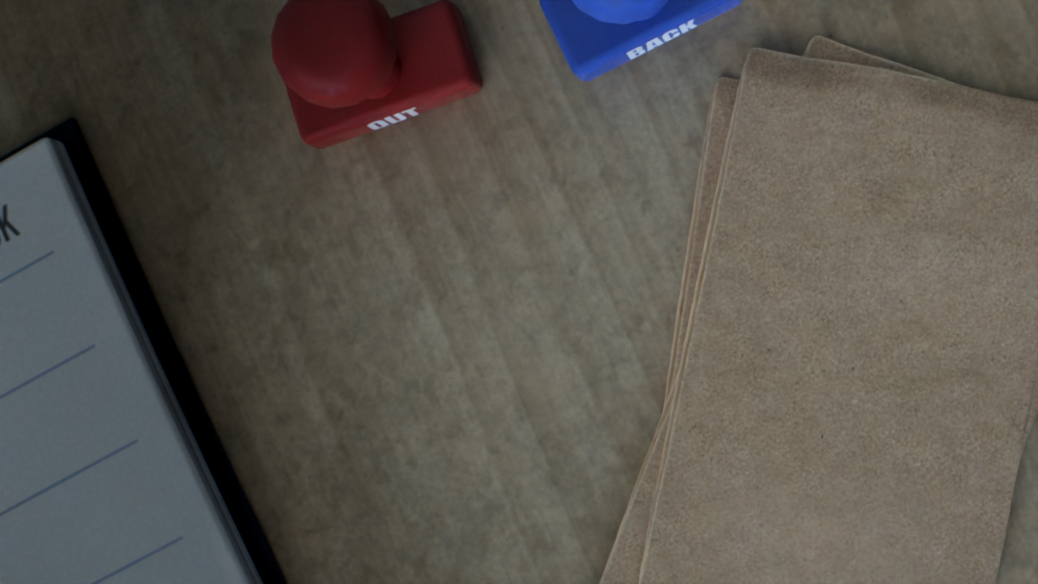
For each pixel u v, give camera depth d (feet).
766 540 1.530
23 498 1.507
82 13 1.568
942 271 1.539
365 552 1.552
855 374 1.536
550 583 1.552
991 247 1.539
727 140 1.547
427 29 1.513
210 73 1.567
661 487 1.533
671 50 1.569
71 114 1.565
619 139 1.566
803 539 1.530
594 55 1.513
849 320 1.538
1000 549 1.533
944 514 1.531
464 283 1.561
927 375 1.536
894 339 1.537
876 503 1.531
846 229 1.540
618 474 1.556
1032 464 1.557
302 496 1.554
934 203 1.541
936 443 1.534
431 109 1.546
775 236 1.540
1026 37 1.571
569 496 1.555
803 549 1.530
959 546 1.532
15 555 1.505
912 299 1.539
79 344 1.512
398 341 1.559
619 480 1.555
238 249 1.561
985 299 1.539
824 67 1.549
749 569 1.530
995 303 1.539
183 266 1.561
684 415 1.536
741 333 1.537
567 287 1.561
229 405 1.556
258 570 1.541
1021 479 1.557
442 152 1.565
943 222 1.540
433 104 1.531
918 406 1.534
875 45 1.570
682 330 1.552
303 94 1.377
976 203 1.542
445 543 1.553
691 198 1.565
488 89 1.567
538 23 1.570
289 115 1.566
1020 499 1.556
